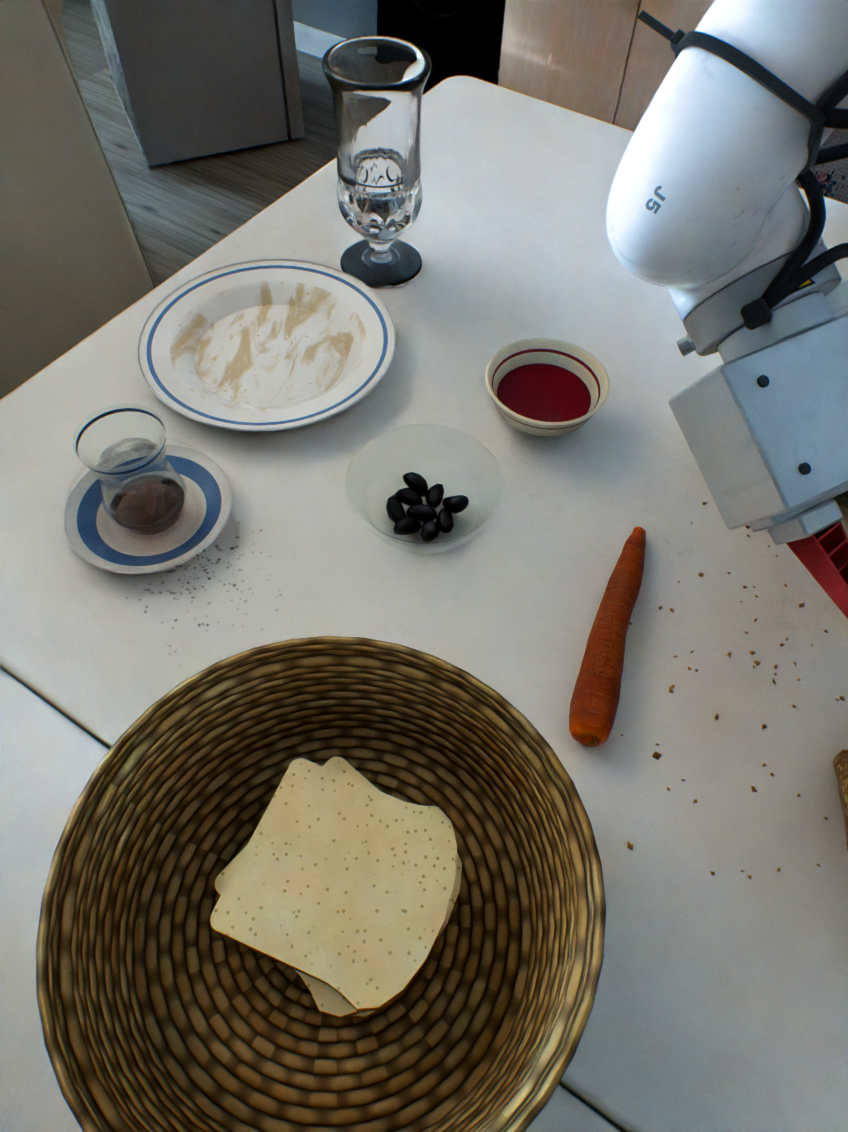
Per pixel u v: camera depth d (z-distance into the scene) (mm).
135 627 520
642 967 415
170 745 418
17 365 900
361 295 685
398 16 2215
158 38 1941
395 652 419
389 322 664
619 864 443
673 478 605
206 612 527
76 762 468
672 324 706
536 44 1489
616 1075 387
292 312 694
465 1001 396
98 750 473
